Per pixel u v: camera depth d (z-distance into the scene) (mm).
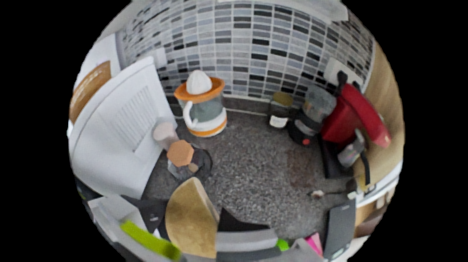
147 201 65
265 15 147
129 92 128
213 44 245
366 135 179
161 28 173
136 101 162
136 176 166
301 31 154
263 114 403
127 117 145
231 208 198
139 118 174
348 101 159
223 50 259
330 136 259
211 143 314
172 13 130
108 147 91
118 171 112
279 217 178
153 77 184
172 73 339
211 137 328
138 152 179
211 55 276
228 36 220
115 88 89
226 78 337
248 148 305
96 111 53
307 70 244
